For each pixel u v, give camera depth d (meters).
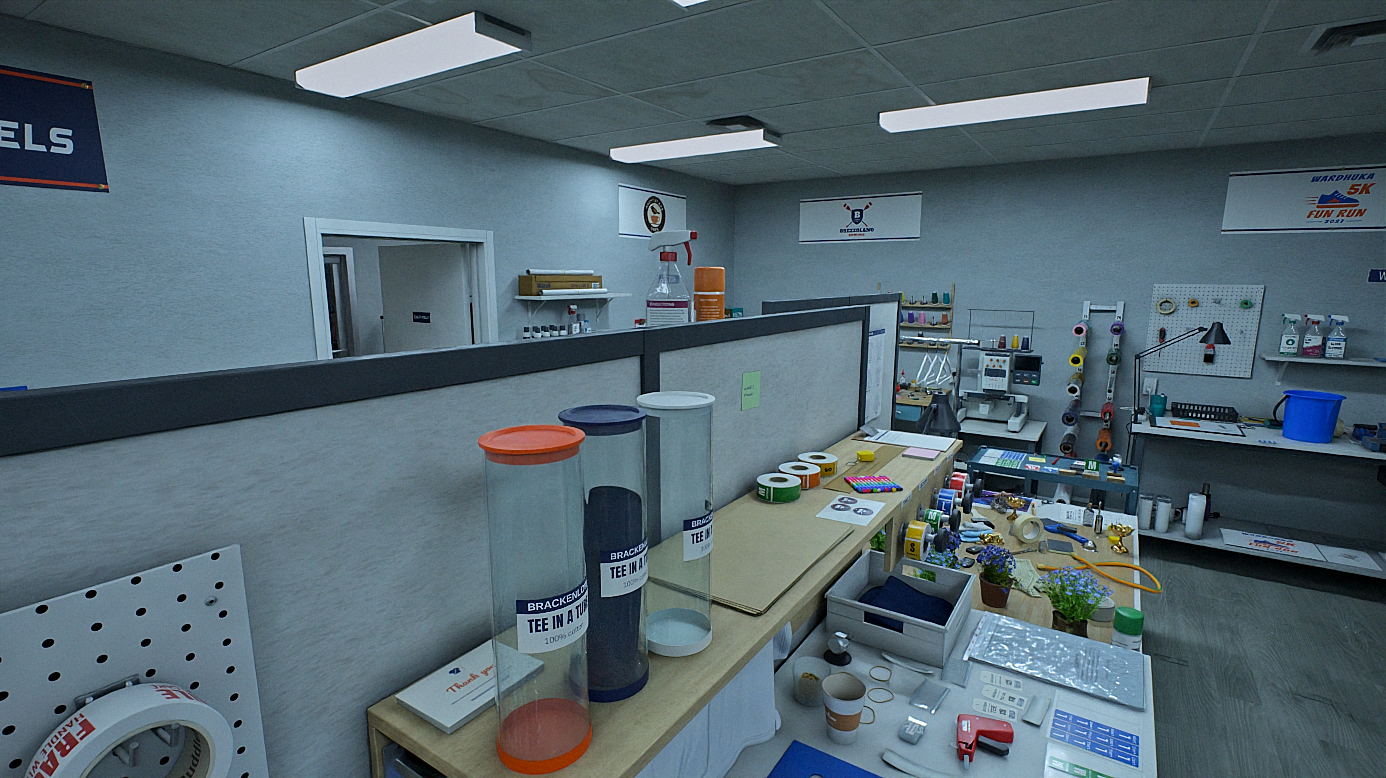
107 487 0.489
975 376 5.338
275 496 0.588
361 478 0.655
